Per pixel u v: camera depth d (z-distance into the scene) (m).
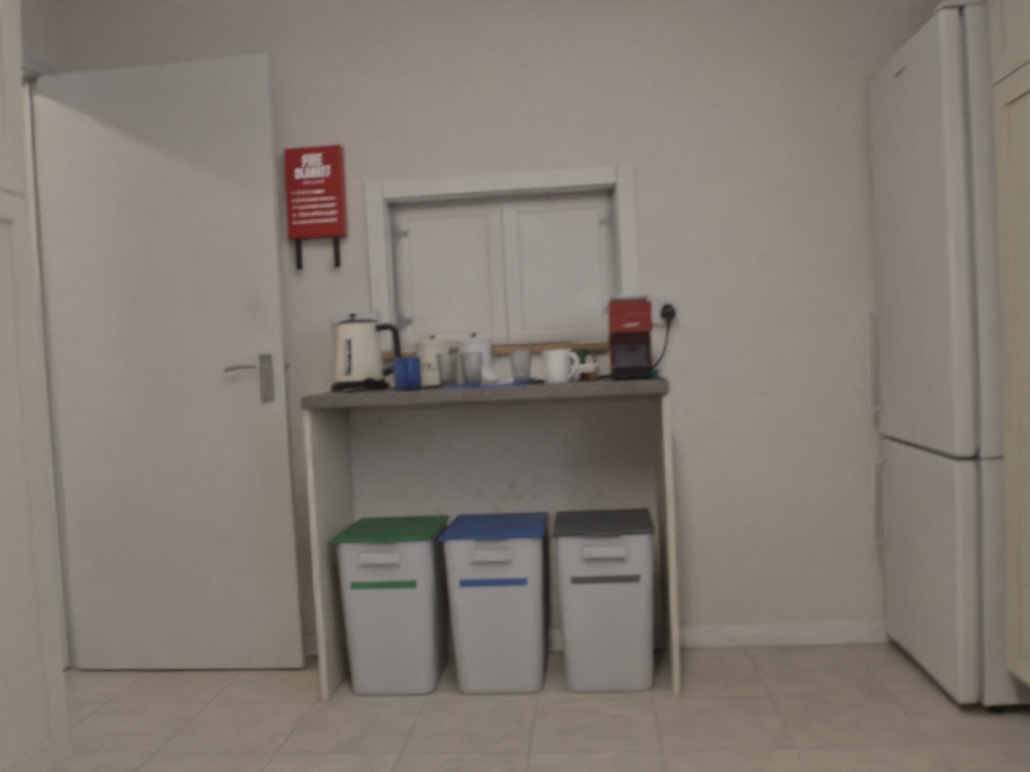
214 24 2.920
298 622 2.815
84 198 2.810
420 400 2.463
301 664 2.821
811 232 2.784
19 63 1.847
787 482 2.828
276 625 2.822
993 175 2.131
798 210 2.784
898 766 1.983
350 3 2.876
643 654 2.503
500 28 2.838
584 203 2.911
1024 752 2.004
